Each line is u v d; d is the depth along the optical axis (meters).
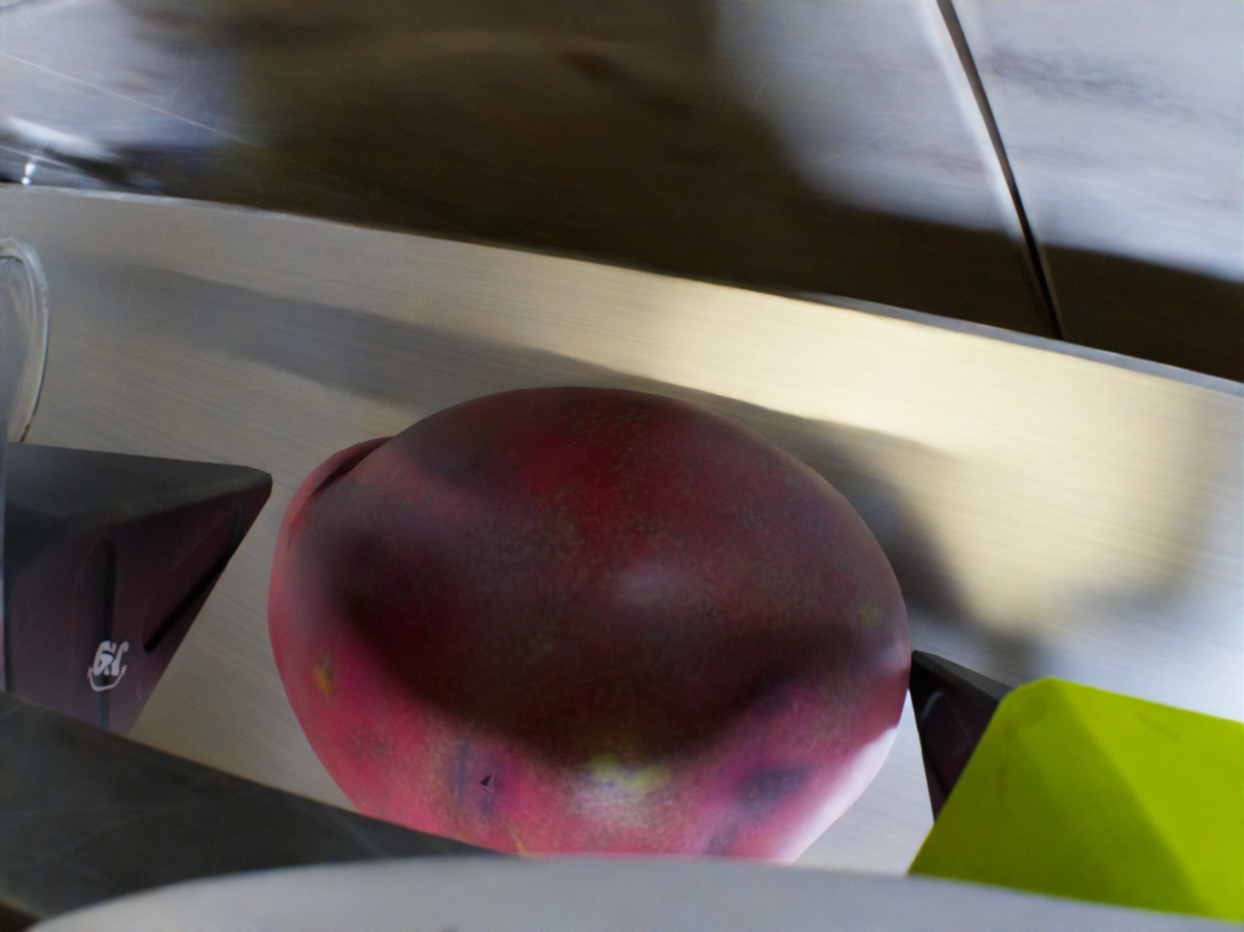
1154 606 0.122
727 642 0.090
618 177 0.240
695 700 0.089
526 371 0.175
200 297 0.225
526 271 0.176
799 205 0.221
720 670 0.090
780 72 0.139
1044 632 0.129
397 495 0.103
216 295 0.221
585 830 0.091
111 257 0.248
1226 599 0.117
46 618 0.059
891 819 0.138
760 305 0.153
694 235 0.295
